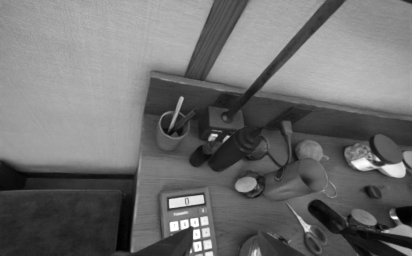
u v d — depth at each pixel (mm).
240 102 469
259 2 345
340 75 519
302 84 541
